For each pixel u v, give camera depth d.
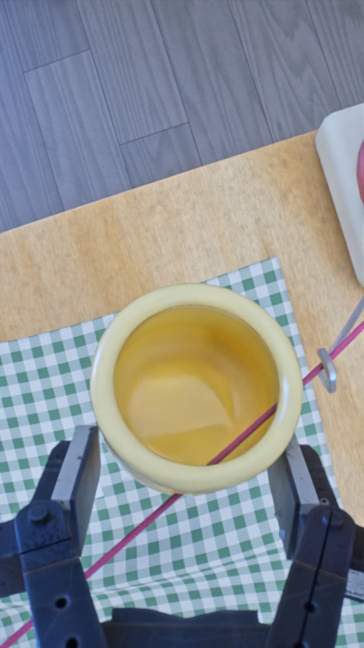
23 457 0.266
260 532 0.247
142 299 0.150
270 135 1.140
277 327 0.151
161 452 0.175
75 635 0.086
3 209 1.189
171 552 0.248
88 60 1.169
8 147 1.186
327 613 0.091
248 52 1.141
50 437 0.264
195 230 0.258
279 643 0.085
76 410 0.263
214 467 0.134
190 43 1.150
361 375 0.252
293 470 0.138
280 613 0.091
